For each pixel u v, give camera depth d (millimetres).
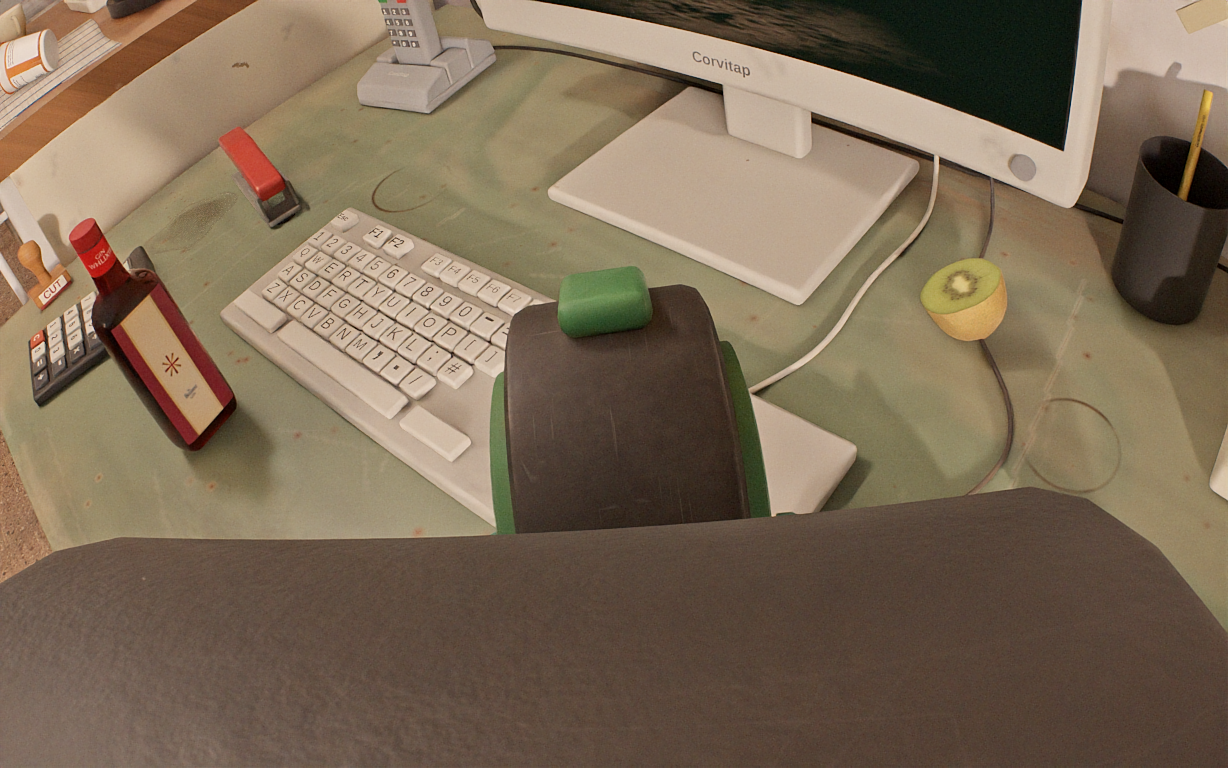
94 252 411
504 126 721
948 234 539
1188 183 420
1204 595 330
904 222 553
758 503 102
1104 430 412
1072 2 325
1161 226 409
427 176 688
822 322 504
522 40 843
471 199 652
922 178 583
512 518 104
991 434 428
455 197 658
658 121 663
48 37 717
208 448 521
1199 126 405
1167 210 399
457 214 642
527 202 636
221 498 490
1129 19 446
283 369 549
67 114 689
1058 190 409
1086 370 442
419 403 494
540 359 107
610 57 780
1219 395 406
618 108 710
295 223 681
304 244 629
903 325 491
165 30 734
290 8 839
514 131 712
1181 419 403
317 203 695
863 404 458
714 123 648
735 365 112
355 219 631
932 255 528
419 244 599
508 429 103
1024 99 387
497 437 108
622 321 107
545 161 670
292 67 880
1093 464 400
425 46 757
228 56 810
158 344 464
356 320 545
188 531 476
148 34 721
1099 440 409
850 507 416
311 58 894
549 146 685
